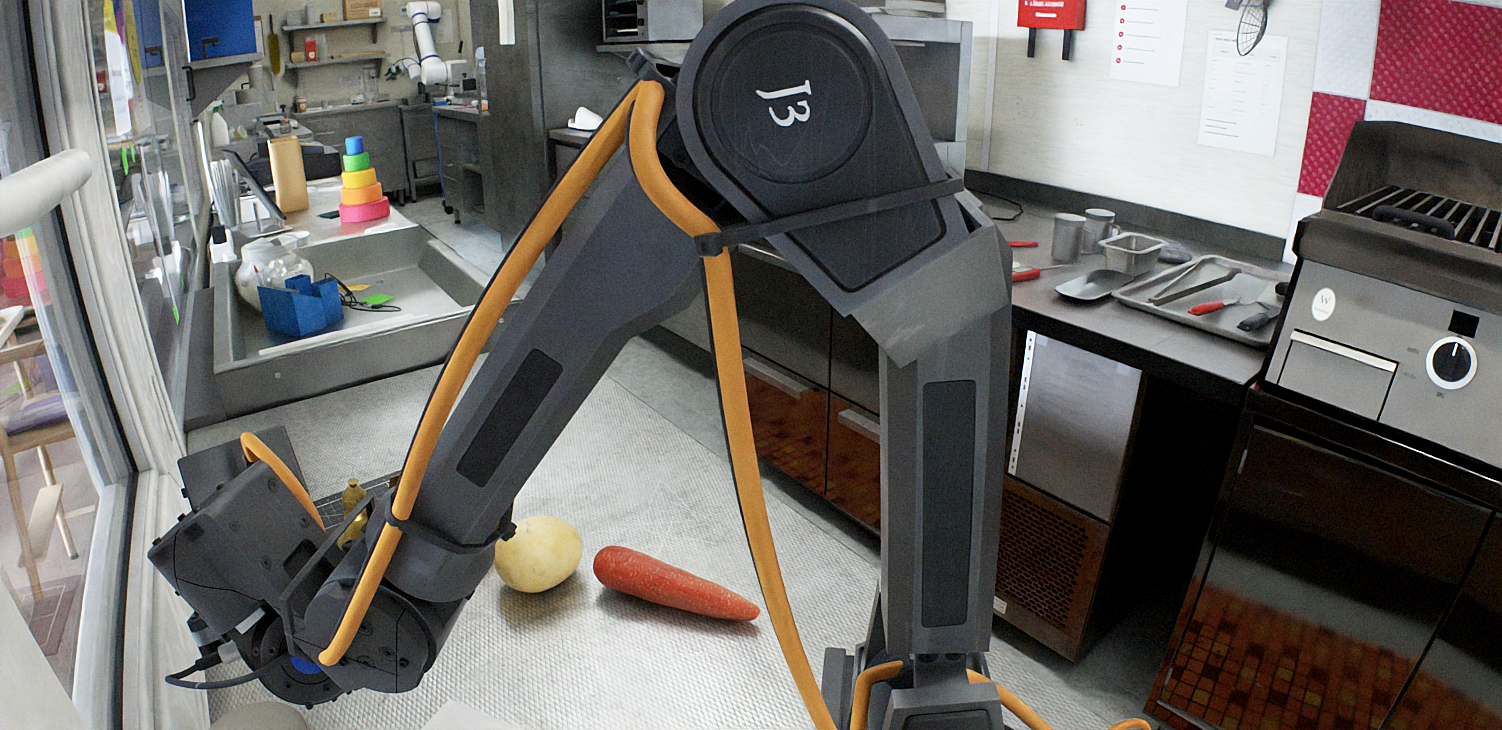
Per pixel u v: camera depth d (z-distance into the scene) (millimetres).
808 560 719
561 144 3488
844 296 215
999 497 269
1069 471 1374
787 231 202
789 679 578
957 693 283
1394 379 874
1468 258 802
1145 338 1215
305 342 1258
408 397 1032
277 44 5305
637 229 226
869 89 192
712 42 189
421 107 5976
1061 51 2060
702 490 831
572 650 601
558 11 3314
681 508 799
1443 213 1221
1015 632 1660
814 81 191
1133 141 1962
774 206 204
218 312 1168
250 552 289
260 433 387
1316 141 1562
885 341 231
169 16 1856
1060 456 1383
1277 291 1438
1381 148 1194
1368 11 1377
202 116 2714
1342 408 941
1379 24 1366
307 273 1480
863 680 321
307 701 318
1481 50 1202
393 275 1690
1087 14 1961
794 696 561
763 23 185
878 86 191
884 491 286
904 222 205
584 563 709
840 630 630
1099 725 520
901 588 282
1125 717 1404
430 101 6130
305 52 5514
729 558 721
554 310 237
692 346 3242
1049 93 2131
